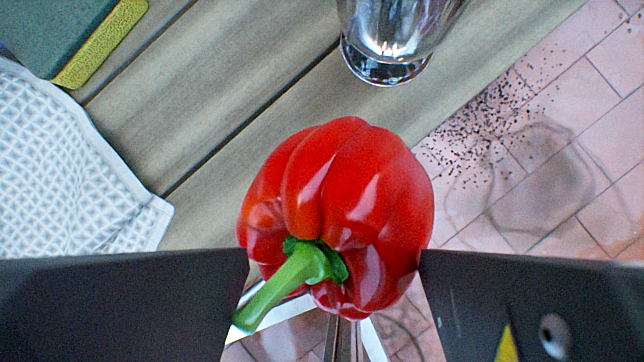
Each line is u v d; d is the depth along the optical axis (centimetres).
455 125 82.4
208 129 25.6
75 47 23.1
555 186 81.3
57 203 26.2
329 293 14.1
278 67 25.1
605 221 80.7
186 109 25.7
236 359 88.4
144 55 25.8
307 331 86.9
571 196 81.1
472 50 24.0
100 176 24.1
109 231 24.4
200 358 8.1
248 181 25.5
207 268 8.5
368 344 71.6
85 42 23.6
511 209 82.2
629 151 79.8
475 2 23.9
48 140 25.9
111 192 24.1
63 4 22.8
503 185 82.2
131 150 26.1
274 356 87.7
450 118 82.6
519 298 5.8
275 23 25.0
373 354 71.6
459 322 8.5
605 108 79.9
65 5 22.8
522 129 81.4
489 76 24.0
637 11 78.8
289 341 87.3
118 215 24.2
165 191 26.3
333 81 24.8
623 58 79.2
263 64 25.2
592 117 80.2
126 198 24.3
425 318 84.7
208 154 26.1
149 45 26.5
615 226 80.6
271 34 25.1
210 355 8.8
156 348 6.1
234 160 25.5
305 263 12.5
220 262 9.5
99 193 23.9
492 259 6.8
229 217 25.7
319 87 24.9
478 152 82.3
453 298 9.0
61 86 26.3
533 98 81.0
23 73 24.0
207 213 25.8
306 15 24.8
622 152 79.9
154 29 25.7
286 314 72.7
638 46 78.9
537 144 81.3
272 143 25.3
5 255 26.1
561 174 81.1
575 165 80.8
